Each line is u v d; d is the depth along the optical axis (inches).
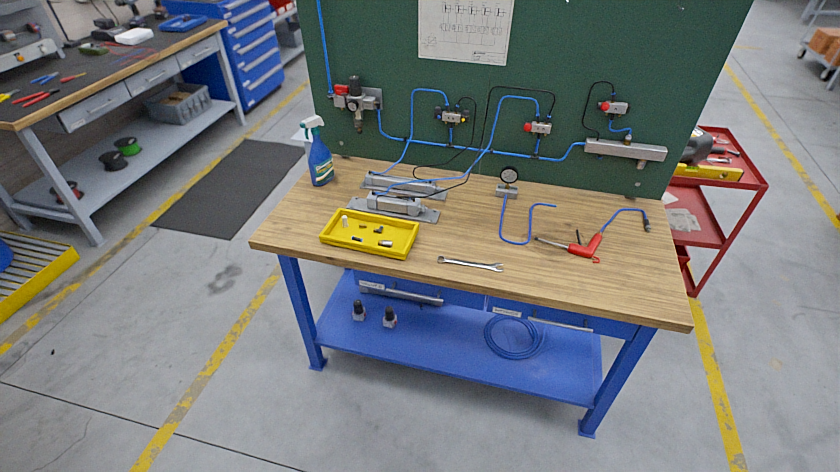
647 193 62.72
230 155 137.89
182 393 77.66
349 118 67.22
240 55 147.42
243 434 72.24
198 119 137.60
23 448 70.46
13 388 78.31
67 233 110.00
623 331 54.05
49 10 109.62
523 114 59.74
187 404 76.10
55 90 91.75
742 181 71.39
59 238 108.58
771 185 126.59
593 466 68.61
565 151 61.71
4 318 89.24
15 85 95.01
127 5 129.83
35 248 100.08
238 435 72.11
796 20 250.90
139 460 69.10
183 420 73.99
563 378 70.26
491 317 78.96
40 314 90.77
